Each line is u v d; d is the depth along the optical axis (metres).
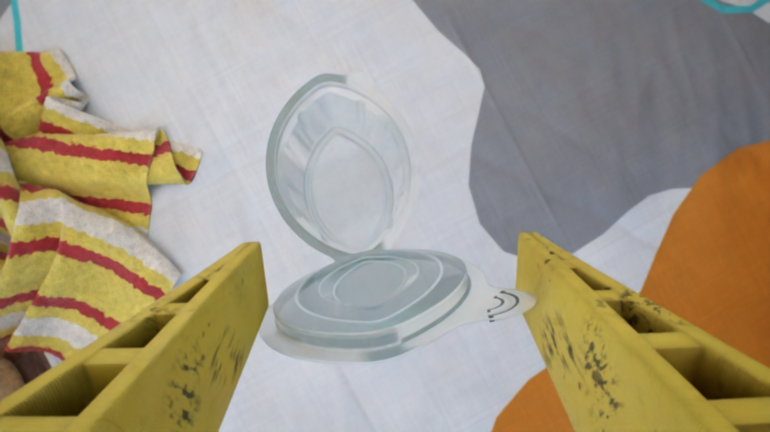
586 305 0.066
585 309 0.066
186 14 0.320
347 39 0.323
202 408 0.068
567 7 0.325
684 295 0.330
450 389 0.328
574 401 0.071
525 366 0.328
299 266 0.324
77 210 0.297
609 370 0.058
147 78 0.321
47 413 0.050
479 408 0.328
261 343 0.325
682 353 0.054
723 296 0.330
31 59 0.314
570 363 0.072
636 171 0.328
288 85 0.322
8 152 0.299
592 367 0.064
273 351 0.325
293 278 0.324
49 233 0.292
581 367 0.068
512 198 0.326
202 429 0.067
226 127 0.322
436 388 0.327
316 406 0.326
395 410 0.327
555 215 0.327
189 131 0.322
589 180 0.327
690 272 0.330
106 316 0.319
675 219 0.329
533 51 0.325
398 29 0.323
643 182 0.328
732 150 0.329
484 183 0.326
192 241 0.323
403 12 0.323
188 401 0.063
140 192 0.312
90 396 0.056
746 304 0.331
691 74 0.328
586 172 0.327
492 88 0.325
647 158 0.328
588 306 0.065
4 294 0.284
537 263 0.087
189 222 0.322
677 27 0.327
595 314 0.063
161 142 0.316
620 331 0.057
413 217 0.325
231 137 0.322
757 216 0.330
